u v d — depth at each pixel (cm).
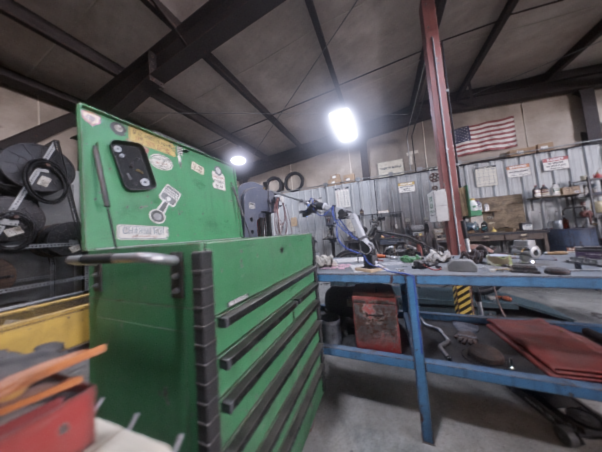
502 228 414.1
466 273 103.6
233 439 53.8
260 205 189.3
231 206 148.6
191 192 118.6
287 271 92.0
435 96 232.6
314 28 255.4
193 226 116.1
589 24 304.2
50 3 207.7
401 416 120.8
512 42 332.9
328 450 105.1
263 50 293.1
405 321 153.9
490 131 439.7
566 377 92.9
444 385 141.5
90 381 68.5
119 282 63.6
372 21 276.9
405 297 170.5
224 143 528.7
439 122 230.3
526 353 110.0
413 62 362.2
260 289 72.1
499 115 436.8
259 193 189.7
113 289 64.8
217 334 52.5
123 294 62.6
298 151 599.6
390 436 109.8
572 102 393.9
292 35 279.4
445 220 218.4
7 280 191.4
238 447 51.9
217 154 584.0
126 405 59.9
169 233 102.4
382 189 511.4
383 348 120.4
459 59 370.5
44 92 282.6
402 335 142.4
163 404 53.6
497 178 421.4
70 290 296.2
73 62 268.6
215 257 54.0
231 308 58.4
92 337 68.9
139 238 89.5
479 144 447.4
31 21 212.5
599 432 98.3
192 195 118.9
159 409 54.2
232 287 58.8
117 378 62.2
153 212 96.9
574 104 392.7
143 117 389.4
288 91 380.2
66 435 24.3
